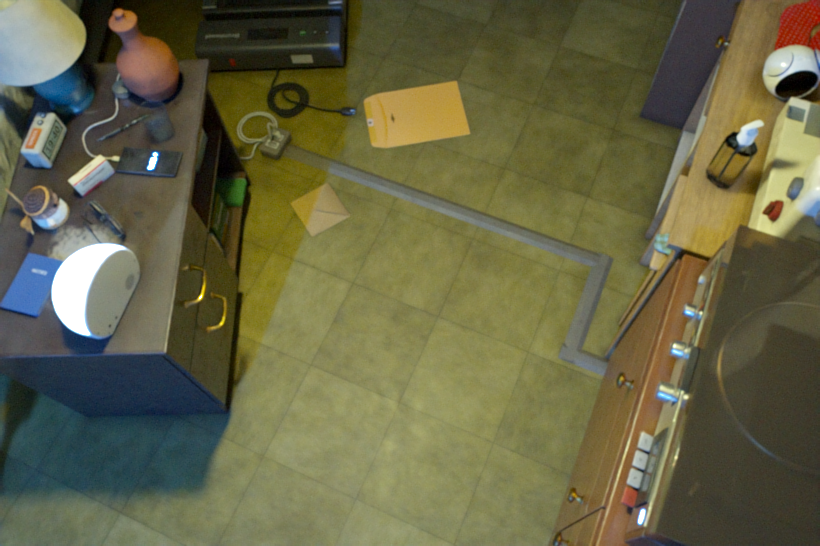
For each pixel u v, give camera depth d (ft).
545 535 6.232
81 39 5.442
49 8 5.142
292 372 6.976
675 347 4.026
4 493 6.565
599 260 7.362
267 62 8.495
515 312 7.167
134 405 6.490
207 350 6.087
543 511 6.320
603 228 7.552
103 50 8.932
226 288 6.701
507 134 8.134
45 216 5.339
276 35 8.369
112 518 6.431
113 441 6.741
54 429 6.813
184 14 9.153
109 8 8.621
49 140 5.676
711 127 5.108
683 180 6.064
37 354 5.057
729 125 5.109
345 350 7.056
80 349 5.062
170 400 6.347
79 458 6.682
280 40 8.338
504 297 7.244
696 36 6.882
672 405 3.783
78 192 5.653
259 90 8.554
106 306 4.927
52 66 5.284
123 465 6.638
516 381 6.852
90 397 6.216
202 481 6.546
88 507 6.482
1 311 5.217
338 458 6.592
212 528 6.361
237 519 6.387
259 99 8.493
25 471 6.647
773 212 4.296
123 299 5.122
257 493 6.481
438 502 6.387
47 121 5.682
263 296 7.350
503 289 7.283
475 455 6.558
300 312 7.255
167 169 5.677
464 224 7.636
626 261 7.371
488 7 9.009
